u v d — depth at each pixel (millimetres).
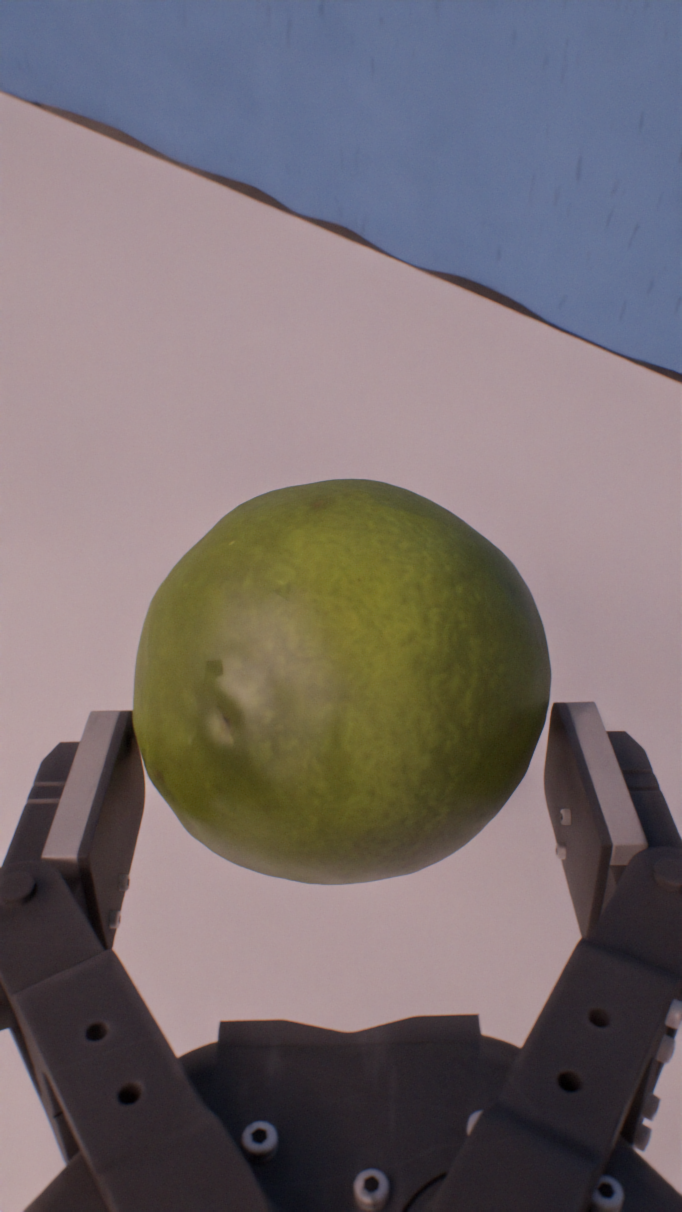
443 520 163
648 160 436
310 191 562
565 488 499
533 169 478
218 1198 92
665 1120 376
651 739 442
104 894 150
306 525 153
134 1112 102
